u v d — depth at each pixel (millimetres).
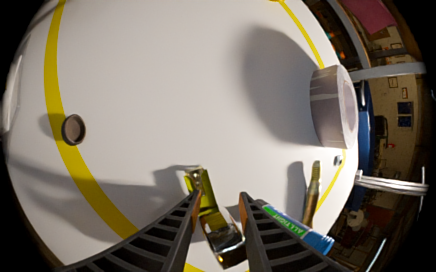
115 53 81
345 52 1917
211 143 113
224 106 116
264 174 133
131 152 91
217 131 115
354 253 1414
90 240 64
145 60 92
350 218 867
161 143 99
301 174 157
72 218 58
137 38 87
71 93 66
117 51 82
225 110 117
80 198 68
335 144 146
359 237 627
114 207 82
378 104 1630
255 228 52
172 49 99
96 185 77
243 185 125
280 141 140
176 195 103
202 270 110
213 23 111
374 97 1691
